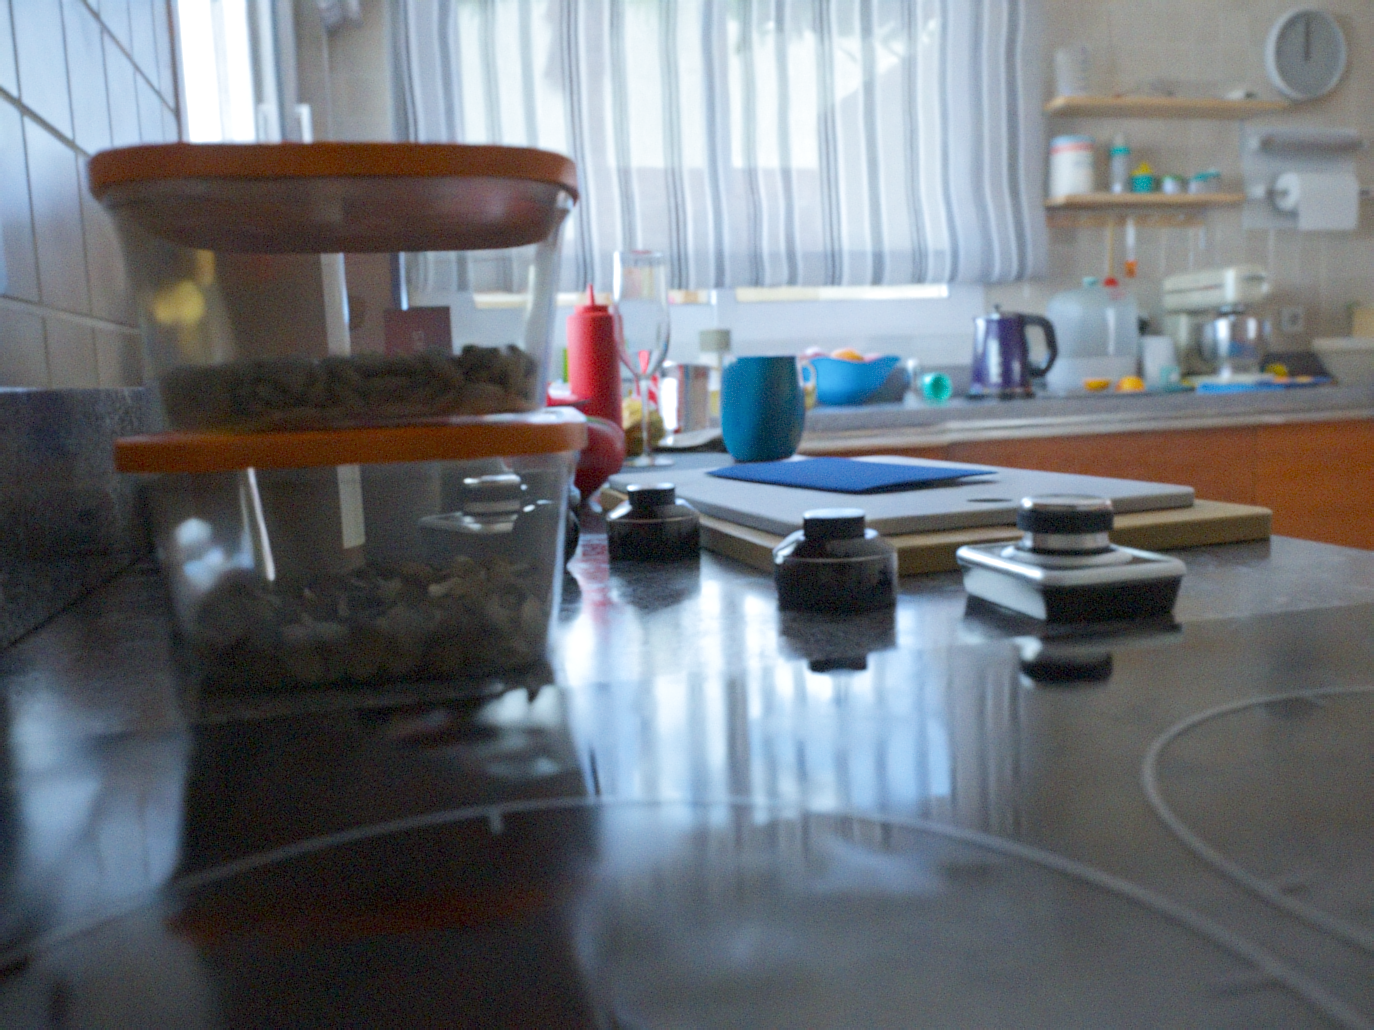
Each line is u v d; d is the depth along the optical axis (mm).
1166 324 3500
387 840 227
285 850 223
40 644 443
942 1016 158
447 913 195
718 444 1340
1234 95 3372
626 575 547
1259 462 2985
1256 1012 156
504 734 293
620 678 359
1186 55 3488
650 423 1262
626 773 261
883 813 231
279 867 216
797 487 704
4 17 552
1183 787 239
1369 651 341
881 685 325
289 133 2430
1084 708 296
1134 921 183
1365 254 3725
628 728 294
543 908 195
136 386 782
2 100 541
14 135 555
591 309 1190
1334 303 3715
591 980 171
